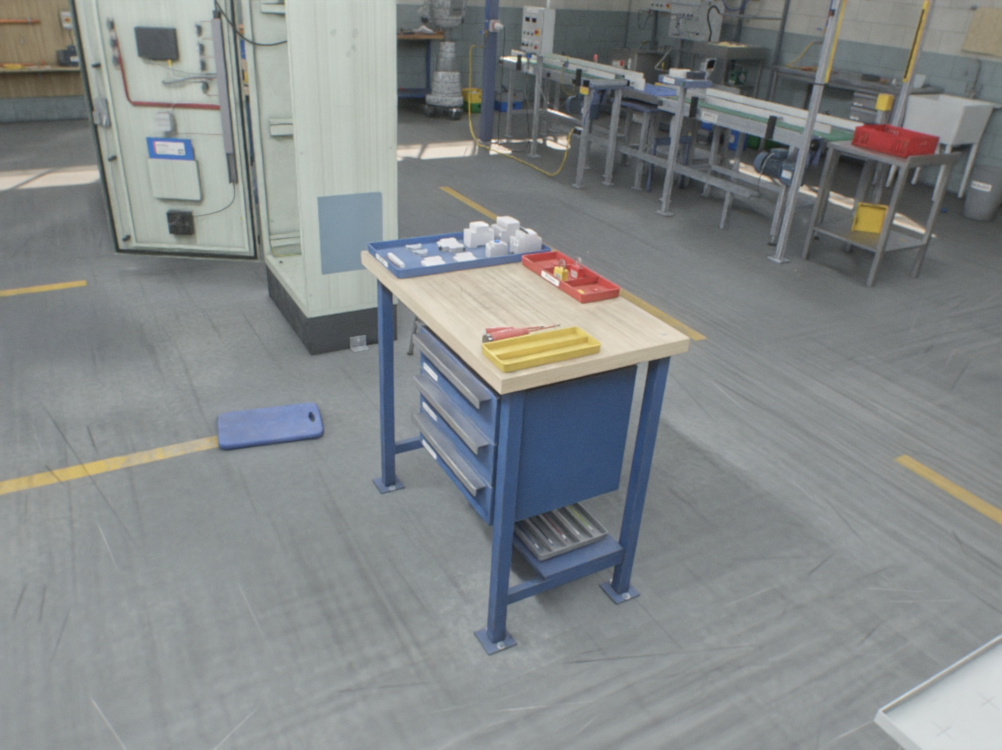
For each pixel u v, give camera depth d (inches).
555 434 77.15
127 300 161.20
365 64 124.42
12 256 180.07
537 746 74.17
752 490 113.31
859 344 161.41
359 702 77.49
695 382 142.35
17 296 160.13
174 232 158.27
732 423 130.01
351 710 76.61
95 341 143.97
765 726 77.42
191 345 144.61
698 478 115.30
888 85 283.02
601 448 81.54
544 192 255.25
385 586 92.09
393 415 104.02
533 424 75.02
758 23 352.89
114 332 147.70
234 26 140.61
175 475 108.99
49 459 110.59
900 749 75.69
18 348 139.90
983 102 269.36
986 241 234.71
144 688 77.39
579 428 78.48
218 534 98.55
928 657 86.46
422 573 94.39
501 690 79.75
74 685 77.15
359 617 87.53
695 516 107.18
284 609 87.95
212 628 84.85
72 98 318.26
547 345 71.68
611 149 263.20
